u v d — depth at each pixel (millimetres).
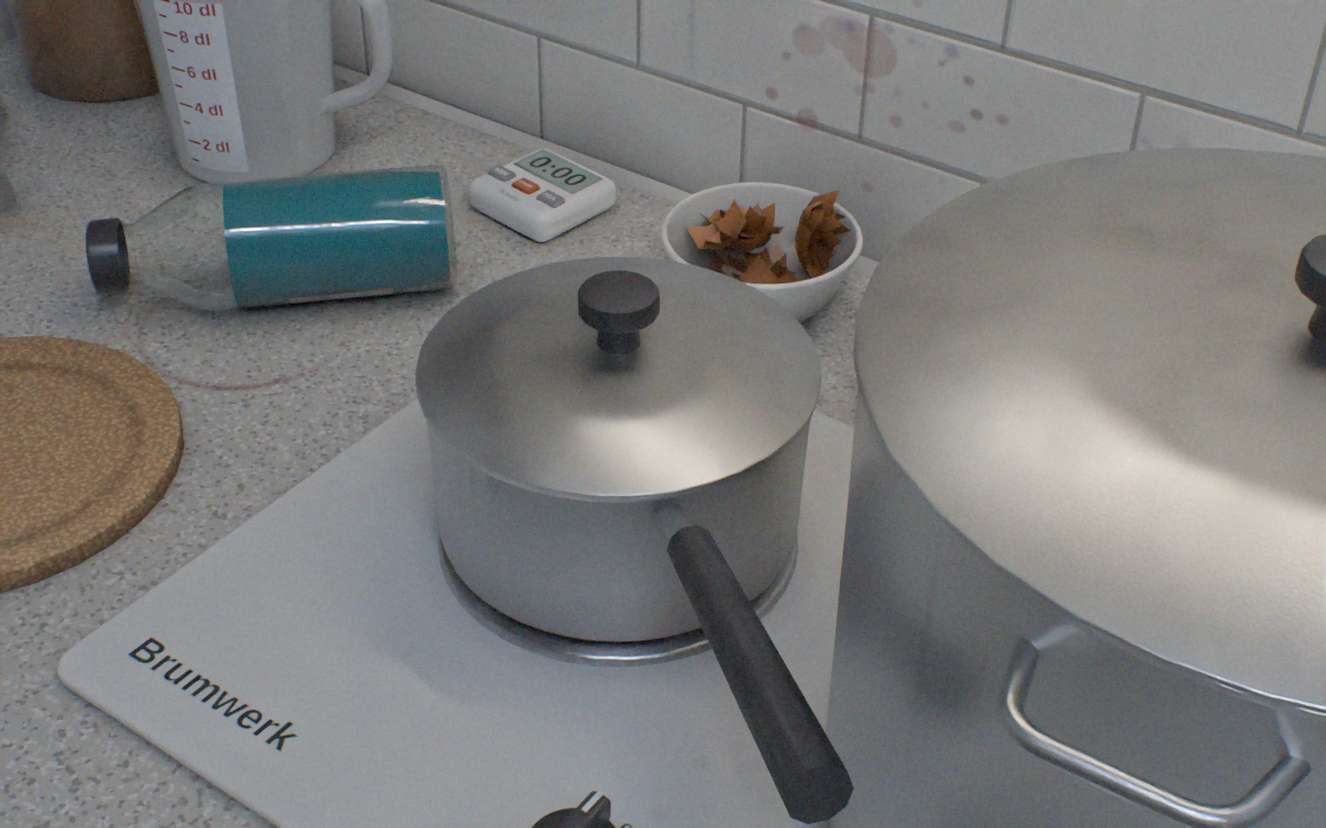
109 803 640
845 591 556
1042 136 850
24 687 687
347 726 665
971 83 859
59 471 781
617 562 659
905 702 508
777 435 662
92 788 646
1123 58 803
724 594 572
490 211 983
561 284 731
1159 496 442
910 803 523
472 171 1037
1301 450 453
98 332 892
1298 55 752
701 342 696
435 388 682
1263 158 608
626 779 646
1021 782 470
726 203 933
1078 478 451
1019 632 444
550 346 692
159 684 682
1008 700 422
